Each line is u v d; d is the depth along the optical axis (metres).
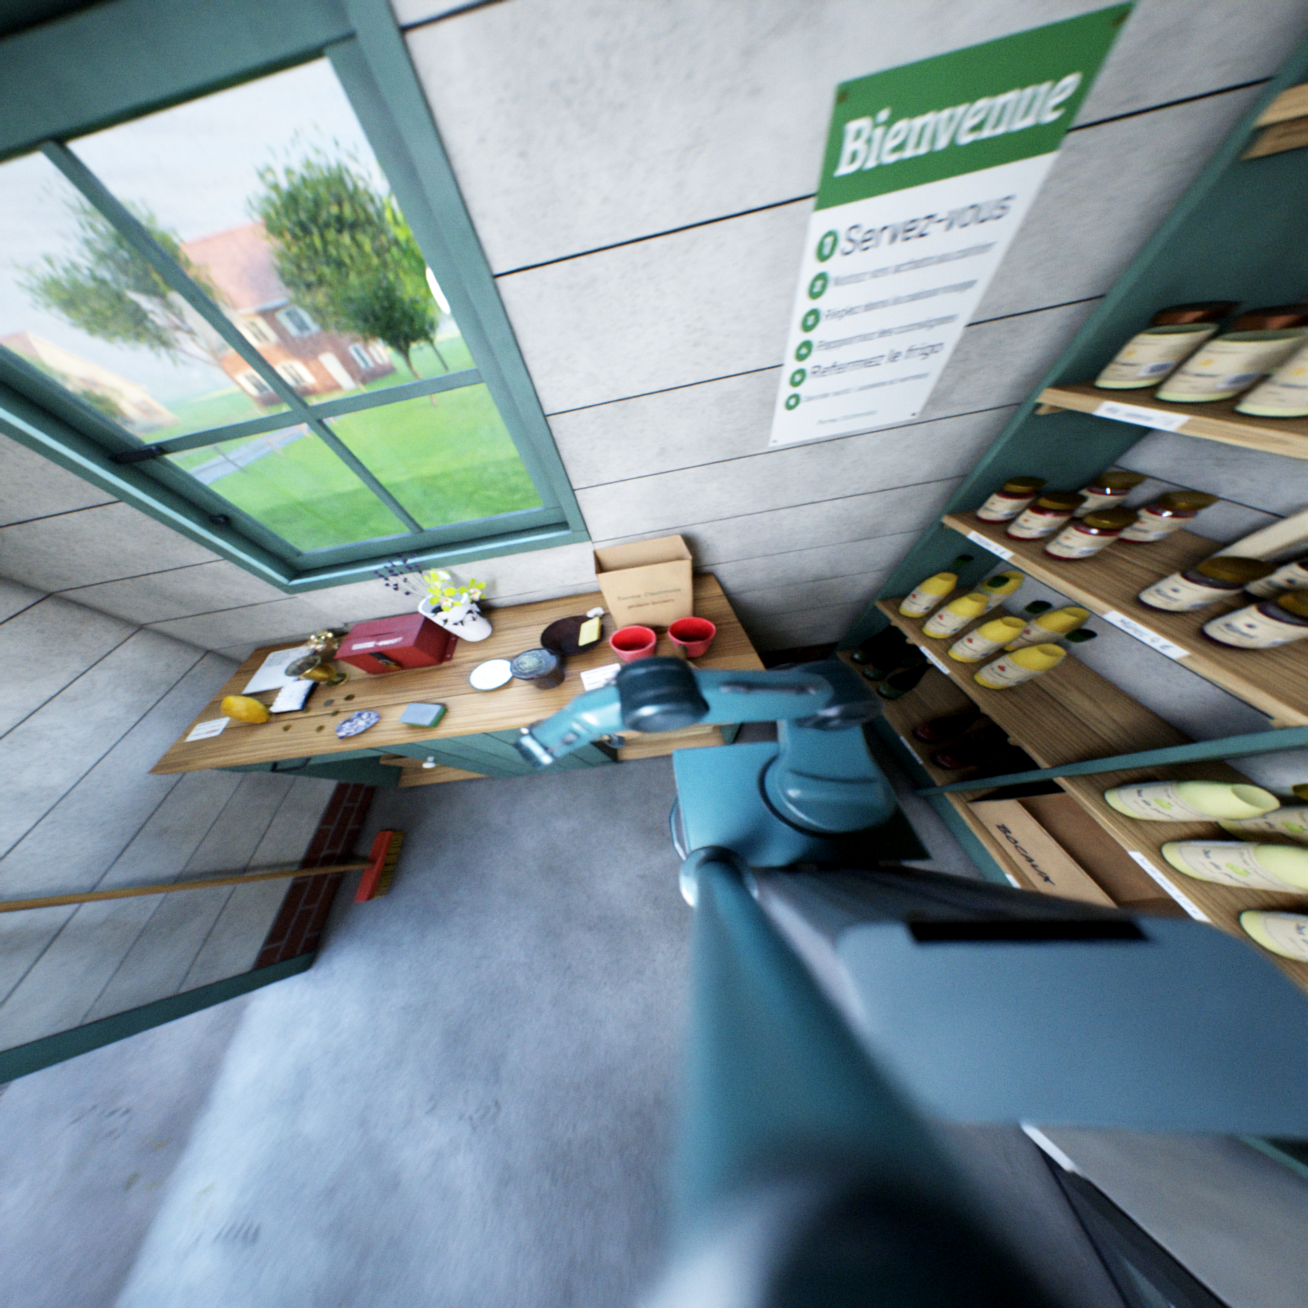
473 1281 0.769
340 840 1.436
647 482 0.758
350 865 1.266
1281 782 0.664
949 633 1.008
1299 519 0.518
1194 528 0.689
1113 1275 0.632
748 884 0.390
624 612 0.837
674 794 1.411
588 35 0.329
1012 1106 0.146
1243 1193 0.583
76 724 0.874
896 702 1.333
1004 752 1.153
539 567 0.962
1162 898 0.856
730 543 0.947
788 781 0.397
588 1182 0.830
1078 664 0.920
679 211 0.428
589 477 0.735
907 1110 0.054
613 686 0.355
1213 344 0.454
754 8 0.325
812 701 0.377
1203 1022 0.152
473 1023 1.051
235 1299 0.802
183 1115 1.020
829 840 0.411
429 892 1.315
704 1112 0.059
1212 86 0.385
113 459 0.648
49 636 0.868
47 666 0.854
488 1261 0.782
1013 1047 0.156
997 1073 0.152
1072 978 0.166
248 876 1.015
